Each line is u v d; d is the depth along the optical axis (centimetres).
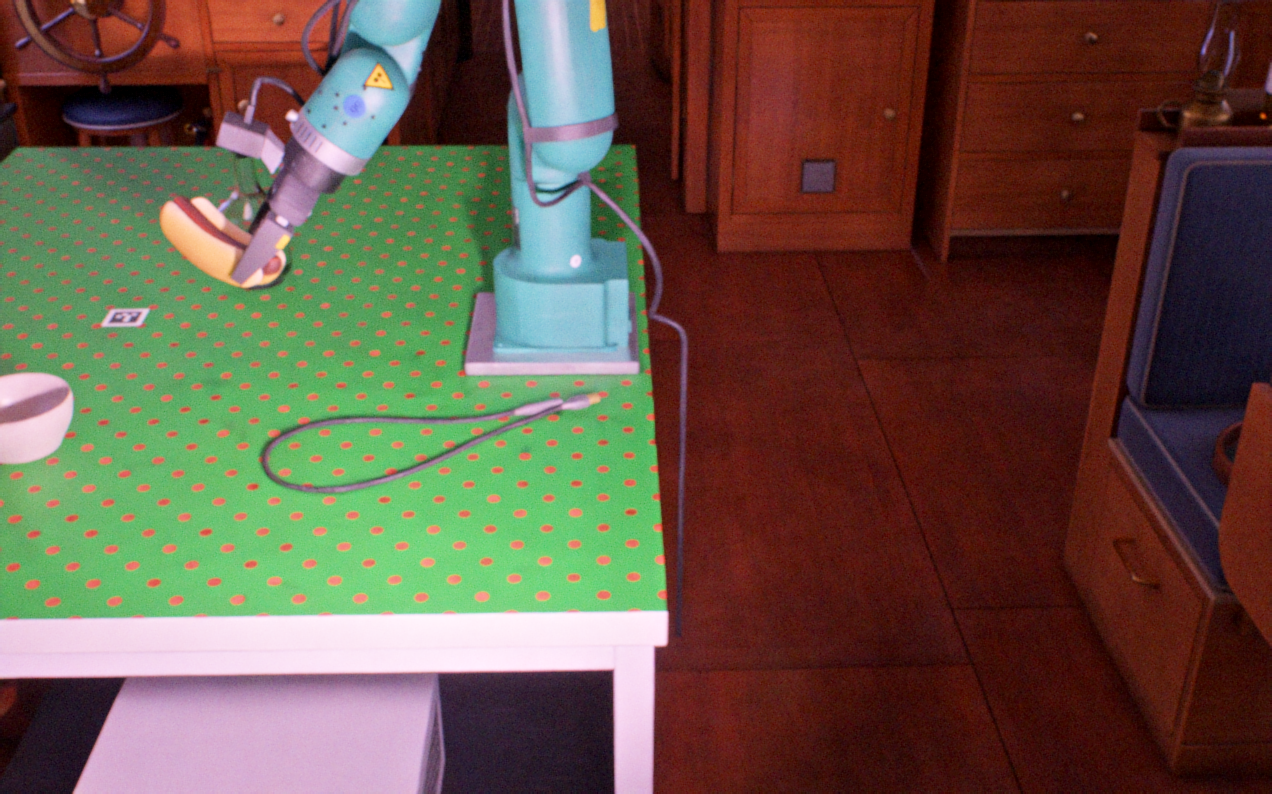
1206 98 225.8
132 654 113.1
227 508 124.1
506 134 506.7
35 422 127.9
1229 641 213.6
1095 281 395.3
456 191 193.5
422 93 404.3
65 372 146.4
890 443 316.5
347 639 111.8
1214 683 217.3
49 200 189.8
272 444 132.7
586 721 202.0
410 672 185.4
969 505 294.4
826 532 285.4
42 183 195.5
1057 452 313.4
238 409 139.7
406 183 196.2
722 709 238.7
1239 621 210.4
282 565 116.6
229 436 135.0
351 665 114.2
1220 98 225.7
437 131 509.3
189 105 396.1
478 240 178.2
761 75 388.3
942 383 341.7
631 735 118.5
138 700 180.3
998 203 398.8
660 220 434.3
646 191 456.4
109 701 205.3
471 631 111.7
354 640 111.8
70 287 165.1
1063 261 407.7
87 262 171.5
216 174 199.0
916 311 377.5
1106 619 253.5
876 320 372.5
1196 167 218.9
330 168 136.1
